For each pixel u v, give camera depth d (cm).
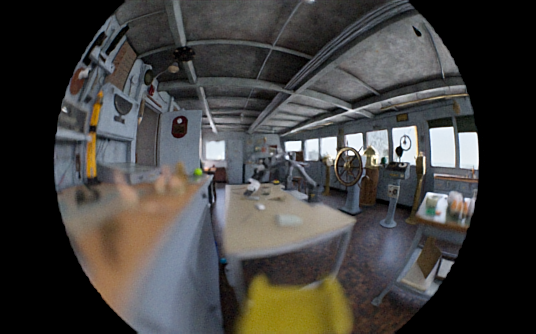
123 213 22.2
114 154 70.3
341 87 187.3
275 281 96.2
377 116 271.6
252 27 82.1
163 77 134.2
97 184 31.8
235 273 51.7
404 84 105.3
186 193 56.7
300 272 106.8
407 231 109.5
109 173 45.5
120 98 55.2
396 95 133.4
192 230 52.7
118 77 49.1
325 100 223.8
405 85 106.0
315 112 339.4
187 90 195.5
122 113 64.0
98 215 12.4
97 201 18.0
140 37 41.8
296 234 62.8
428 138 124.8
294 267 116.2
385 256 88.0
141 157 175.7
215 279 73.4
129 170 58.6
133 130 88.6
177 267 26.0
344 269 96.3
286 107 316.6
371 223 180.1
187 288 25.6
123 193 23.3
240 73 168.5
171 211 34.2
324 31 77.9
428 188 123.6
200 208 78.0
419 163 121.1
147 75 91.3
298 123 472.6
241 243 54.7
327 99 225.3
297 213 91.0
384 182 259.2
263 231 67.0
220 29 79.1
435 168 106.5
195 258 45.0
